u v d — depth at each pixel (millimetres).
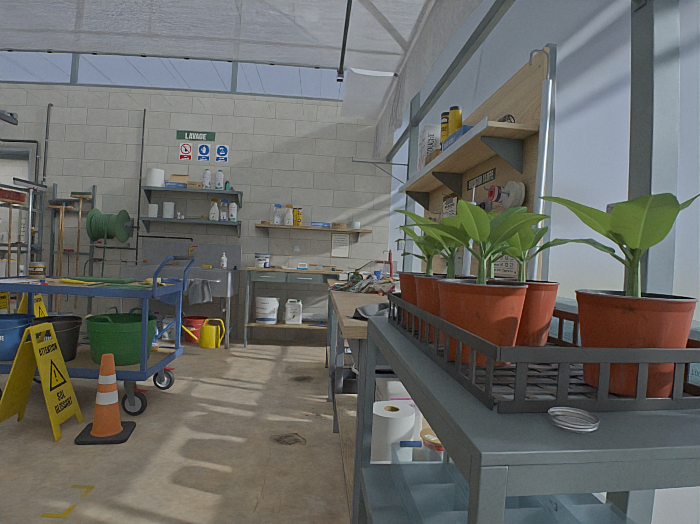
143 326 2489
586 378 528
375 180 5197
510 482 335
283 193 5101
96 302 4926
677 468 349
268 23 3038
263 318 4706
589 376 519
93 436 2184
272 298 4712
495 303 586
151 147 4956
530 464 335
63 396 2280
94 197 4868
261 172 5075
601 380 431
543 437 363
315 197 5136
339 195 5161
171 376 3067
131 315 2957
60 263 4531
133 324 2599
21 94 4807
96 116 4892
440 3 2492
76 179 4883
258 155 5068
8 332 2504
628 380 475
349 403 2329
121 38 3269
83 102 4875
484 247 644
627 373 475
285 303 5123
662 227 462
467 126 1483
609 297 480
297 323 4779
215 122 5017
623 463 344
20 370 2193
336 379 2487
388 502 922
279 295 5115
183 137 4983
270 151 5080
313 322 5007
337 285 2348
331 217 5156
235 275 4745
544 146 1162
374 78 3880
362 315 1267
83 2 2786
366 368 1080
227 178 4972
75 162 4879
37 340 2278
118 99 4912
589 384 520
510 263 1391
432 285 745
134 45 3379
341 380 2490
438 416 449
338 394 2474
